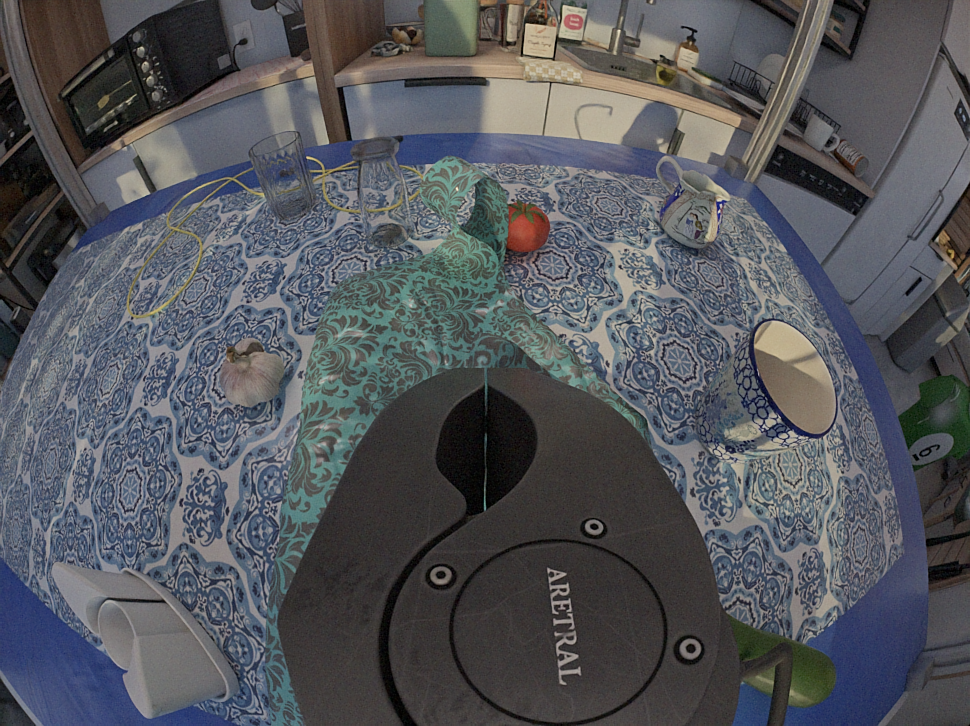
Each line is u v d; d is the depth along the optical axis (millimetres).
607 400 258
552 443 69
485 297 314
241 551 192
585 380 272
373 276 289
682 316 318
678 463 240
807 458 237
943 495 677
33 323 292
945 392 539
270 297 313
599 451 66
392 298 279
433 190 248
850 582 163
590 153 498
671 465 239
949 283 796
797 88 323
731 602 179
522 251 337
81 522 166
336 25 419
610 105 554
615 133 609
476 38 494
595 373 280
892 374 1302
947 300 809
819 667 97
